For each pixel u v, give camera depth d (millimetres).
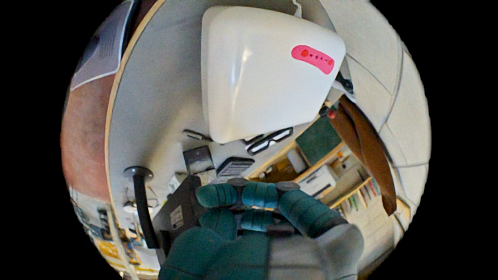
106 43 352
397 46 73
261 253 51
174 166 448
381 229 969
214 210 159
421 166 130
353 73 399
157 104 264
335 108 1414
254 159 626
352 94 310
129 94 212
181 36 183
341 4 128
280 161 2054
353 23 160
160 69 212
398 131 282
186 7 141
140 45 156
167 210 340
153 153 363
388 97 252
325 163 1524
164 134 333
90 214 2099
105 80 710
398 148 335
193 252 67
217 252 70
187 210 258
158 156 381
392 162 485
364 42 186
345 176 1652
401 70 115
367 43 177
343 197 1477
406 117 187
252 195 154
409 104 144
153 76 215
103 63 442
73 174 906
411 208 197
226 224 136
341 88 373
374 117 481
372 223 1142
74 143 745
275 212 165
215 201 146
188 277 51
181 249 68
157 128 309
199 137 379
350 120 678
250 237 67
